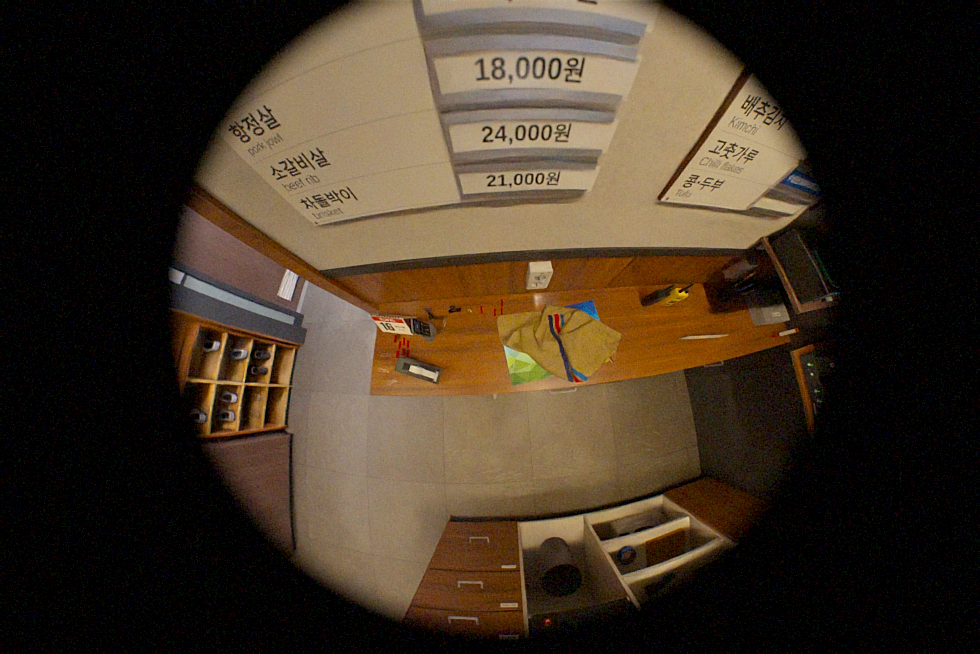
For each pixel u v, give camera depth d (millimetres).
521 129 230
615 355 671
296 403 1421
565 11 113
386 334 741
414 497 1198
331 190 279
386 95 176
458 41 136
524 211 393
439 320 758
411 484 1233
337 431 1355
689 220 415
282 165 217
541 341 696
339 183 271
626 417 1380
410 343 727
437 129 224
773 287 775
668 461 1233
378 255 489
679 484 1157
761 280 799
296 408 1405
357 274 550
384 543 1051
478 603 504
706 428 1195
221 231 990
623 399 1430
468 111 203
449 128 222
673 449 1263
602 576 692
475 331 741
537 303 776
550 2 109
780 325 705
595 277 700
